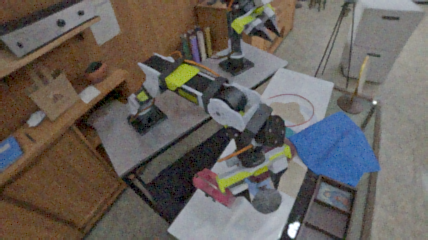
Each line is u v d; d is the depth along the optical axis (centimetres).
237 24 50.3
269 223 53.2
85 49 122.4
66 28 81.5
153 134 83.7
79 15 84.4
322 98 84.0
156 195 134.2
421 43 272.5
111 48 139.7
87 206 130.4
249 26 52.0
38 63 91.3
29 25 68.9
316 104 82.0
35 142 88.9
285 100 85.6
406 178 137.9
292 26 320.9
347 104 78.3
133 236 134.4
